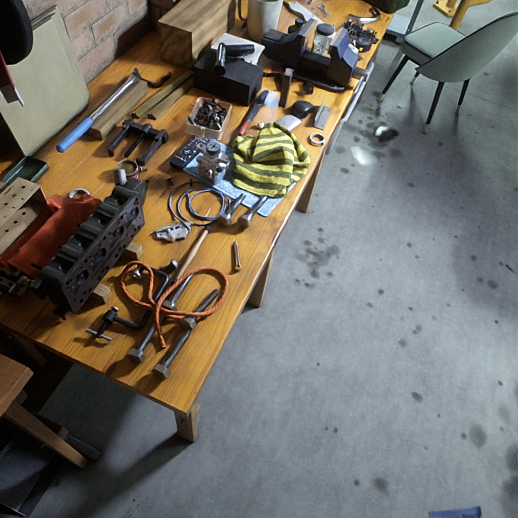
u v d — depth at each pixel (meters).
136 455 1.699
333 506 1.669
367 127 2.987
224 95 1.573
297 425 1.824
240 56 1.561
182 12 1.602
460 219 2.587
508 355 2.109
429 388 1.974
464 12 3.434
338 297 2.197
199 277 1.149
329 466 1.747
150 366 1.002
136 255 1.140
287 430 1.809
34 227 1.179
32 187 1.149
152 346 1.030
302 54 1.672
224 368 1.931
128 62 1.649
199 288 1.131
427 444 1.834
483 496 1.742
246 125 1.478
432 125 3.072
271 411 1.846
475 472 1.790
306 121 1.558
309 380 1.939
